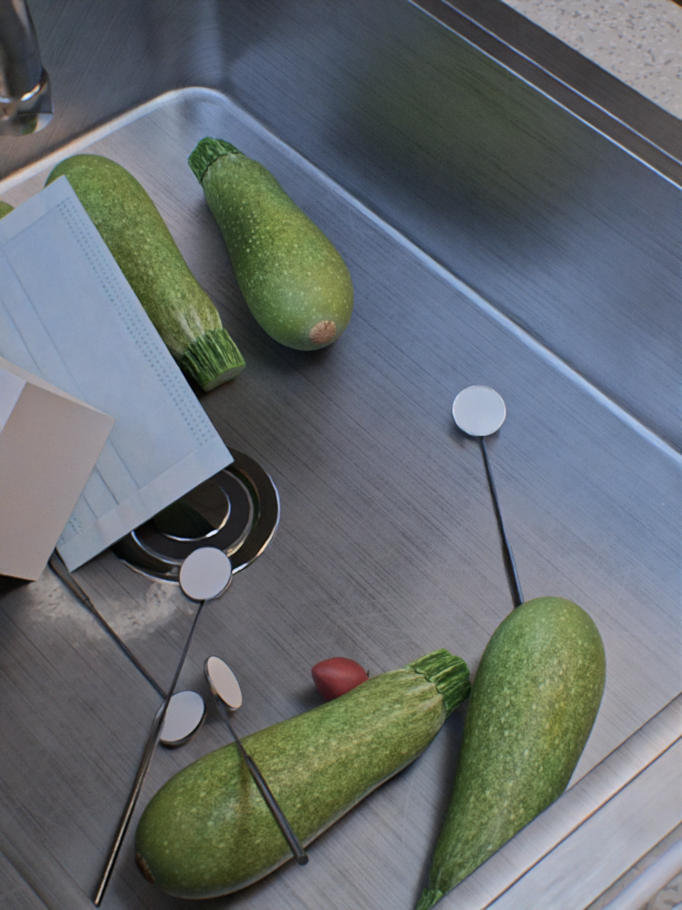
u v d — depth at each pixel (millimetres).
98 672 771
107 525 800
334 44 902
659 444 851
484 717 706
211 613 790
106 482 803
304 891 706
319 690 746
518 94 807
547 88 793
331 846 719
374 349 891
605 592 798
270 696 763
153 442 799
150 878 675
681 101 791
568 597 796
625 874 555
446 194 892
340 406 867
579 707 707
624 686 767
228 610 791
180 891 674
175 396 799
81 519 805
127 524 797
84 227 827
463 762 705
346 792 698
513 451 850
